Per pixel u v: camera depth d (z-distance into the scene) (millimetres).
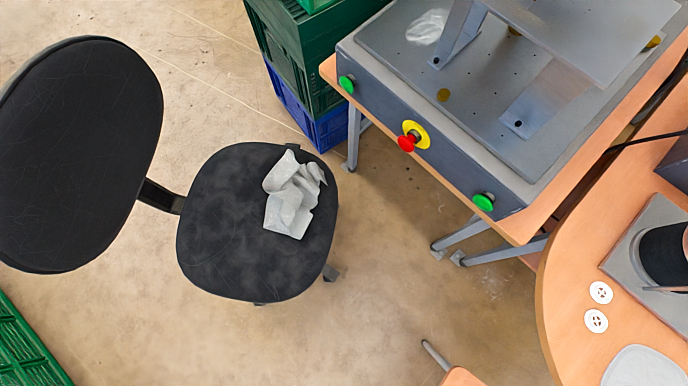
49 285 1242
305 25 741
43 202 459
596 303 563
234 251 799
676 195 628
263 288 774
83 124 507
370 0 802
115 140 574
